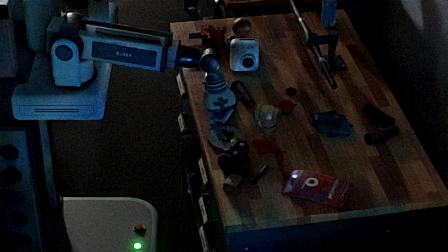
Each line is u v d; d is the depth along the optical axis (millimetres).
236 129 3099
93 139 4453
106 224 3584
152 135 4485
